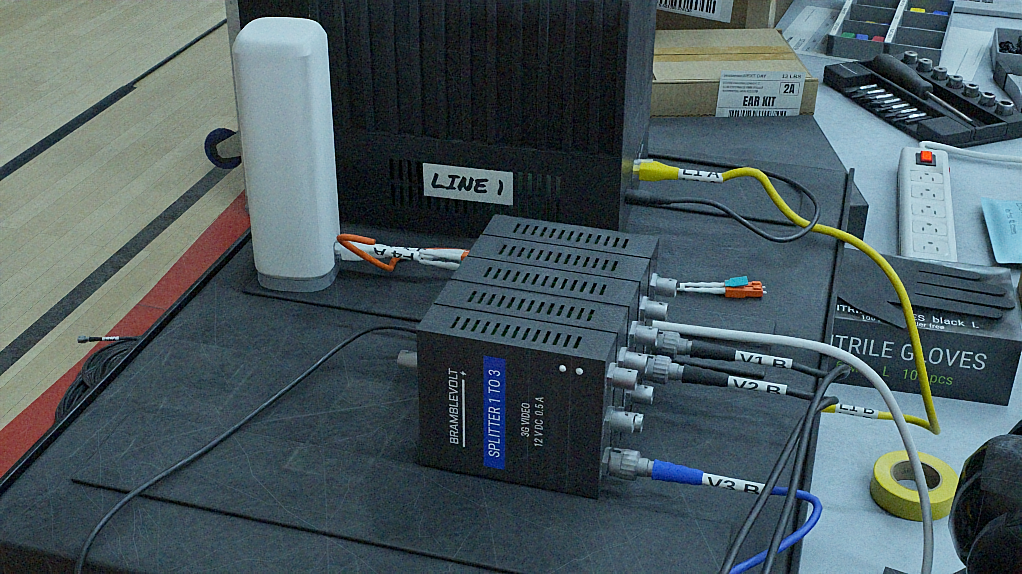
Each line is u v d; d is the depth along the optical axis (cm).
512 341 60.4
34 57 384.2
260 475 64.2
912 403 110.6
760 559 58.0
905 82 167.3
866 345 110.5
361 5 79.3
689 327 75.2
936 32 183.1
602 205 82.7
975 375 109.6
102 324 257.4
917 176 142.0
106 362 233.9
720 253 84.7
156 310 262.0
